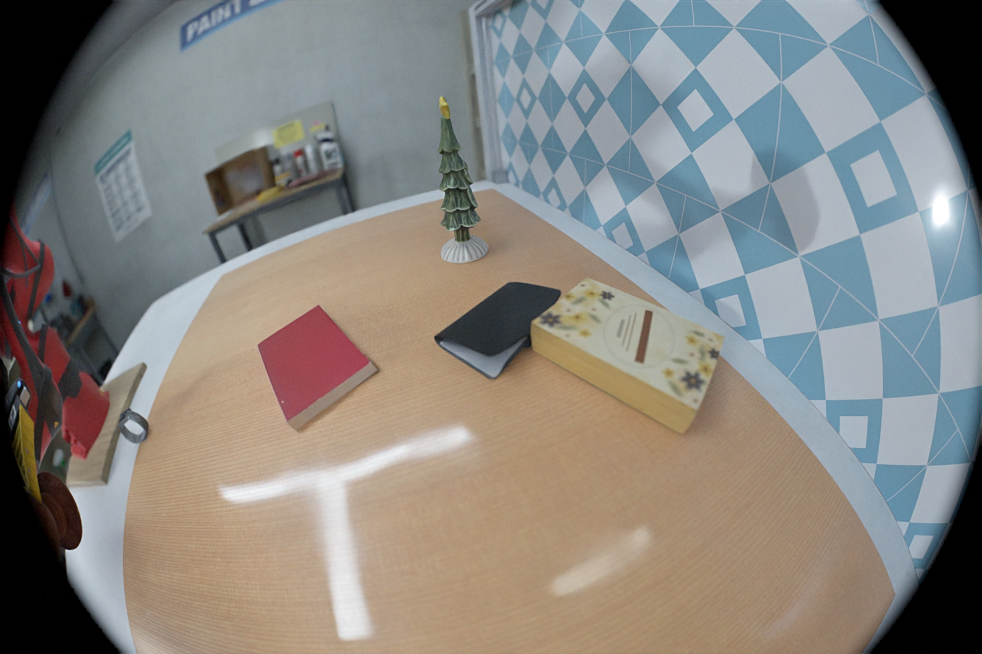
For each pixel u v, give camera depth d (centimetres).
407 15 128.1
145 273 137.5
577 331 29.4
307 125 149.2
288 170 154.5
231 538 16.7
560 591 15.4
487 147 81.5
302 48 116.3
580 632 12.8
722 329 32.9
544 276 44.6
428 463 24.2
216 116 114.4
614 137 41.6
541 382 30.1
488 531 19.5
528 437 25.5
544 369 31.3
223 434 26.0
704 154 28.3
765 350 28.2
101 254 99.6
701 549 15.4
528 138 66.3
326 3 101.2
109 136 59.1
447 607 15.0
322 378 30.4
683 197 34.3
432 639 13.0
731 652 7.7
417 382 31.3
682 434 23.3
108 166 71.9
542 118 57.6
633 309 31.0
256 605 12.4
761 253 25.8
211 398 30.2
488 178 89.7
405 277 48.1
